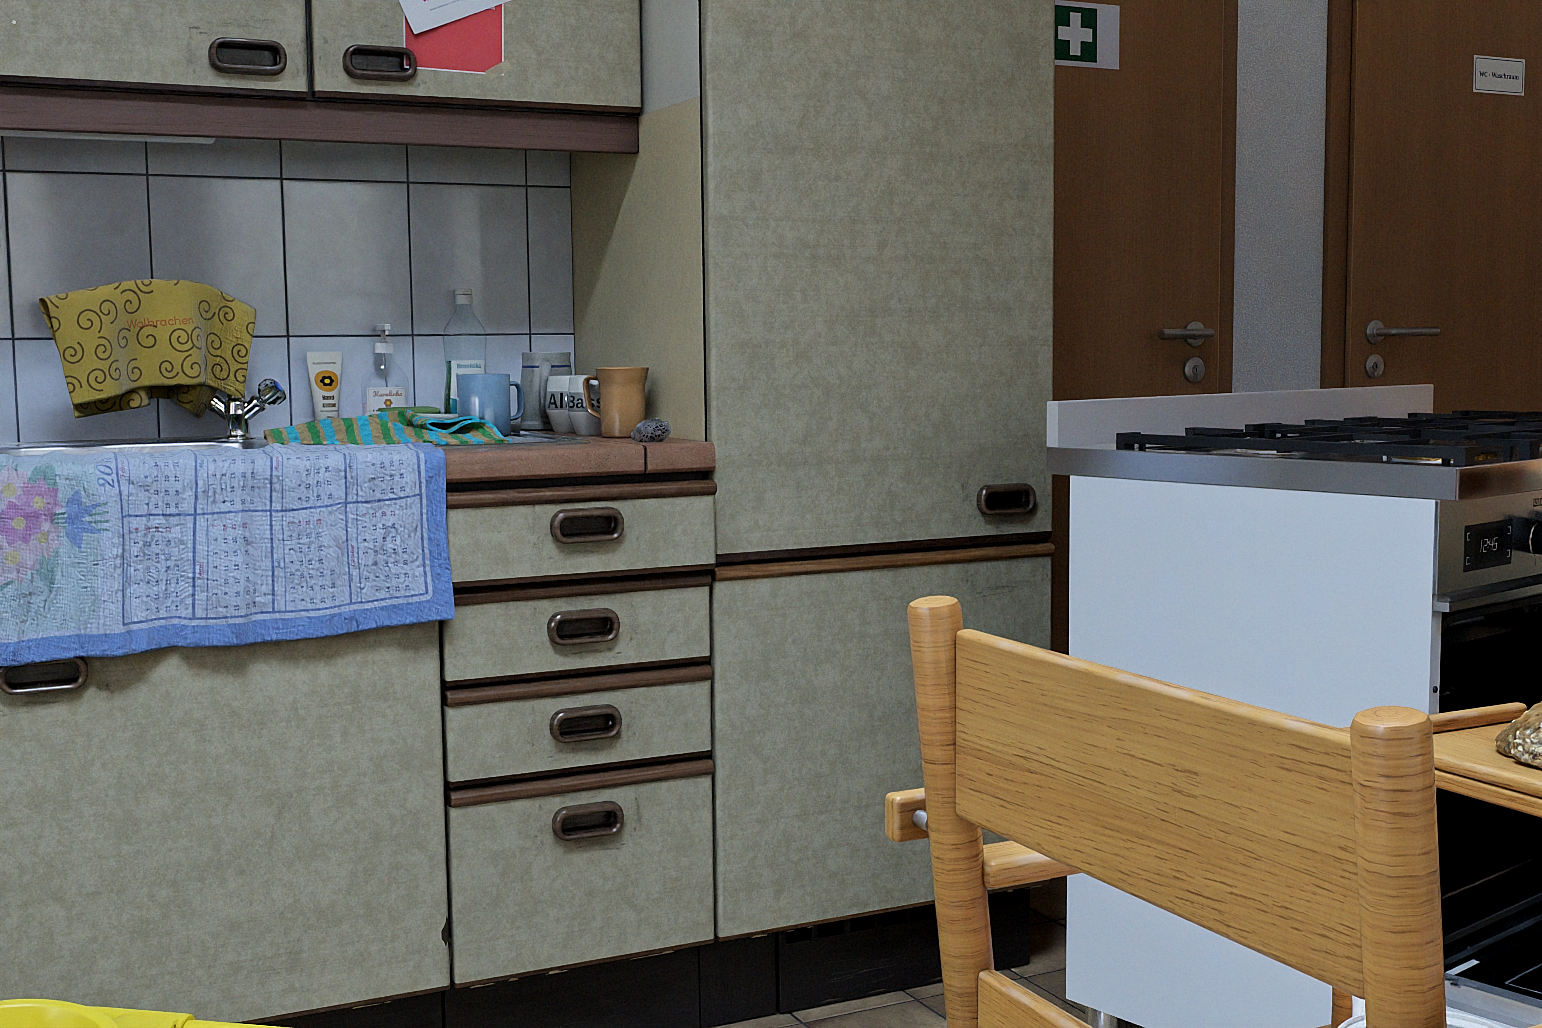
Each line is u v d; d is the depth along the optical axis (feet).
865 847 8.588
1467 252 12.502
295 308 8.966
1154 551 7.304
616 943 8.035
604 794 7.942
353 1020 7.712
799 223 8.122
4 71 7.256
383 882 7.518
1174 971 7.388
